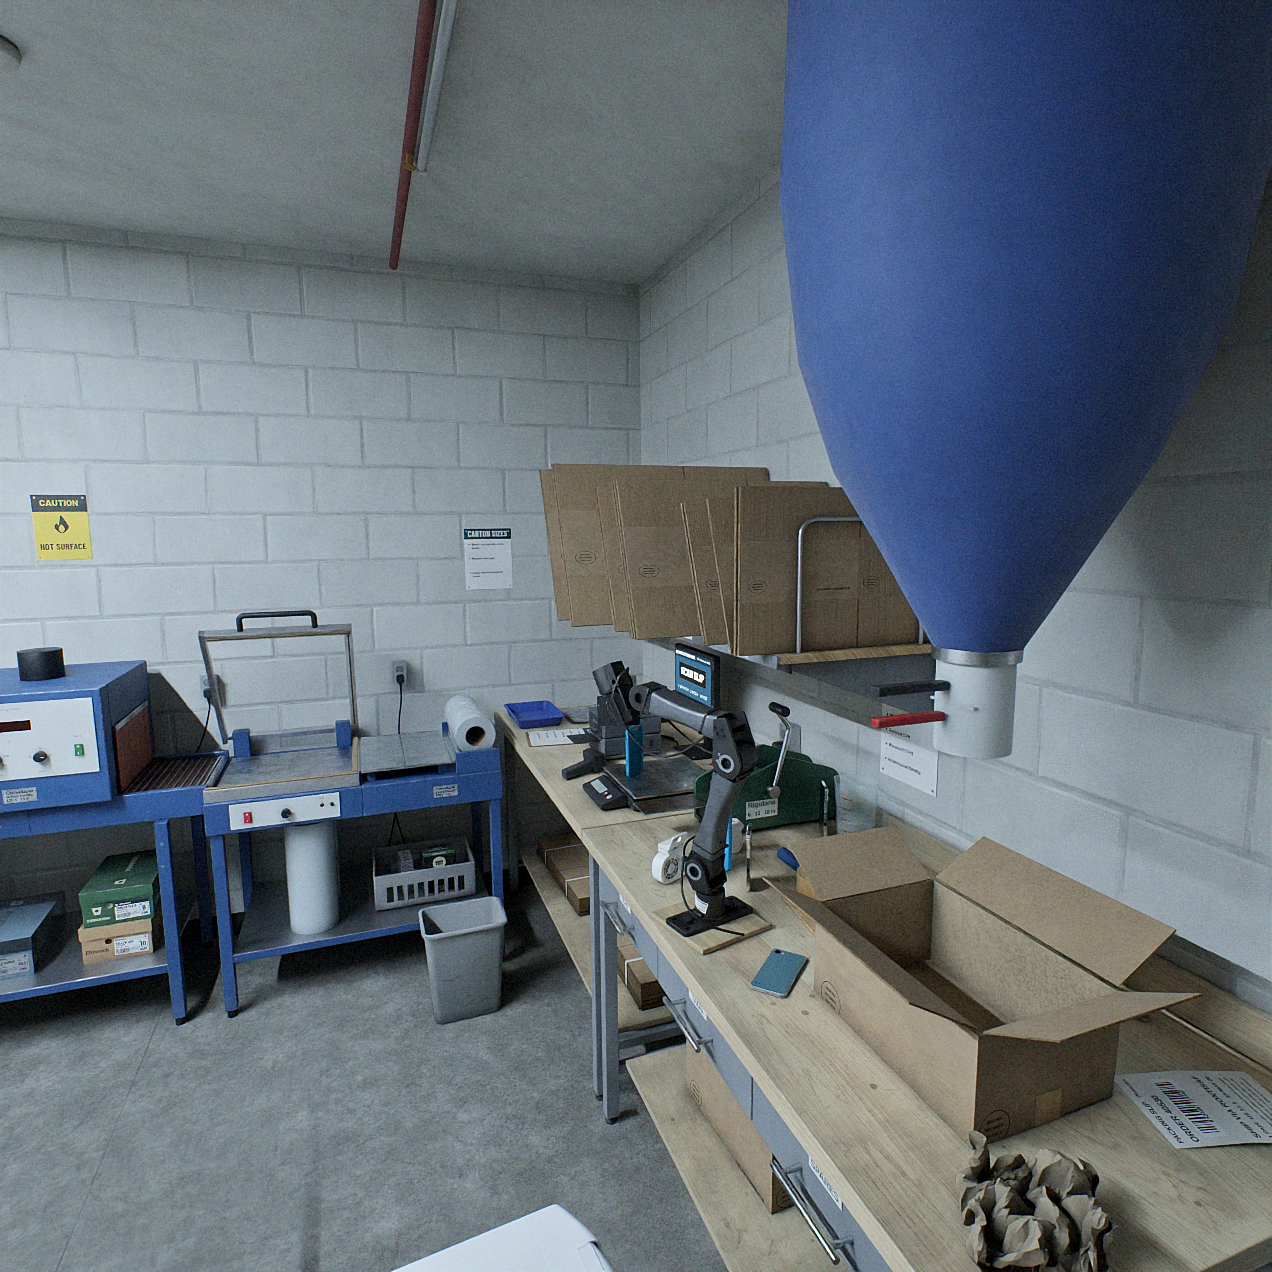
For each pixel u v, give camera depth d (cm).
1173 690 131.8
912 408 97.2
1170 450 130.1
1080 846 151.0
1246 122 84.6
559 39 178.6
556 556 240.5
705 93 201.4
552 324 347.6
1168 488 130.7
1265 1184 98.1
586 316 352.5
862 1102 112.8
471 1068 248.2
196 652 314.2
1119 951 115.5
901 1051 117.1
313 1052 256.7
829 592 172.7
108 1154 215.4
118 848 313.1
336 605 330.5
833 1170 102.0
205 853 318.3
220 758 305.3
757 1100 128.6
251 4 165.7
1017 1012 129.0
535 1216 88.2
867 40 91.0
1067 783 153.0
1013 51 80.7
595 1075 232.9
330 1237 189.3
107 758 252.7
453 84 196.2
